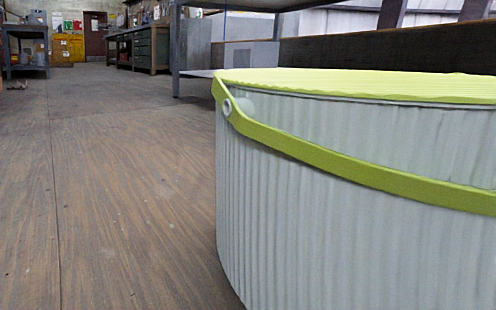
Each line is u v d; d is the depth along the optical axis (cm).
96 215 54.8
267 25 440.0
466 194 20.7
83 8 868.8
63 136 106.1
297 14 469.2
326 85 26.7
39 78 348.3
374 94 21.9
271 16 444.2
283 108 26.9
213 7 193.3
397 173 21.4
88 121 128.7
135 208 57.0
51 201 60.1
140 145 95.0
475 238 22.7
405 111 21.8
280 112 27.3
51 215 55.1
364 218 24.5
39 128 117.7
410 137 21.9
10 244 47.6
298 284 29.1
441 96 21.0
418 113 21.5
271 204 29.8
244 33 419.2
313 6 200.1
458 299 24.0
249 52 154.0
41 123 126.0
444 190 21.0
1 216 55.4
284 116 26.9
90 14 897.6
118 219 53.4
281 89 26.3
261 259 32.3
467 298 23.8
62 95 207.9
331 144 24.5
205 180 69.0
